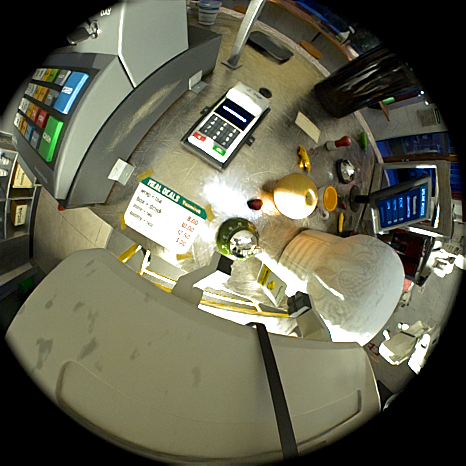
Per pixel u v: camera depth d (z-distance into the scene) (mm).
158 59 84
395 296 75
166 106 190
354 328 92
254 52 194
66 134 66
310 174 291
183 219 252
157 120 205
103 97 74
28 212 568
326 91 214
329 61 563
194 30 83
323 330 61
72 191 112
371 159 357
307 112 260
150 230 242
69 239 895
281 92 237
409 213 154
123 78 74
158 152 220
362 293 101
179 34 61
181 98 203
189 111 214
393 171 2025
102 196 190
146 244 245
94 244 980
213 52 134
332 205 269
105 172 164
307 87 244
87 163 116
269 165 266
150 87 119
